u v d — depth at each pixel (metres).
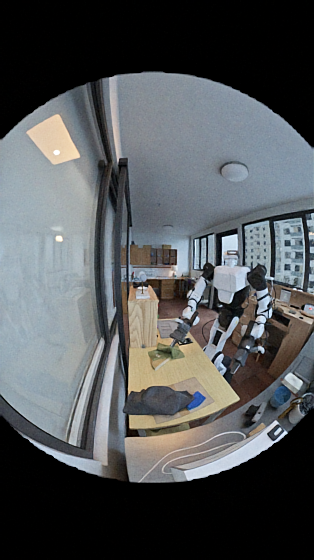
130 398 0.417
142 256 4.523
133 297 0.869
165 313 3.320
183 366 0.656
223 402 0.337
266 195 1.046
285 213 1.053
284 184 0.616
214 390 0.431
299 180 0.360
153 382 0.537
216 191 1.406
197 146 0.649
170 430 0.445
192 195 1.658
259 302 0.651
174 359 0.729
